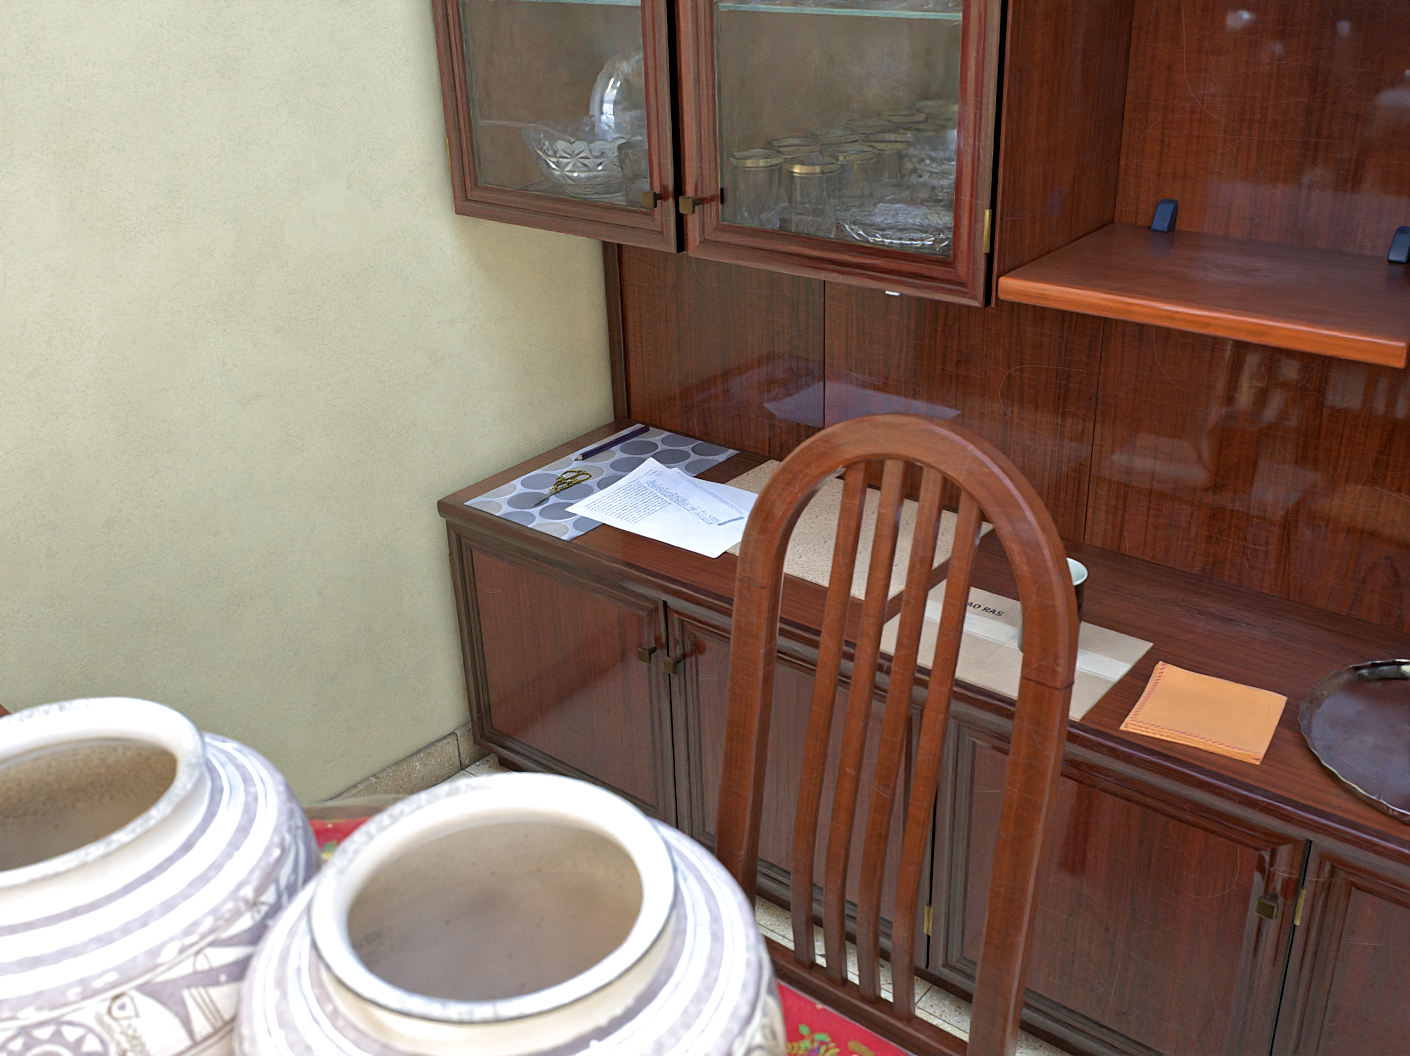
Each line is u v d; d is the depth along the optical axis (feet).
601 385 8.230
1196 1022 5.426
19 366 5.693
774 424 7.598
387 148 6.708
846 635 5.912
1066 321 6.268
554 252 7.677
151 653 6.494
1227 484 6.054
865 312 6.950
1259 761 4.992
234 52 6.012
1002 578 6.322
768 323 7.373
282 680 7.091
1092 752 5.196
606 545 6.768
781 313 7.293
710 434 7.933
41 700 6.153
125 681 6.433
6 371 5.659
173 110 5.882
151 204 5.920
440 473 7.497
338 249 6.657
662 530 6.861
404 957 2.732
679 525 6.899
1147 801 5.182
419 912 2.729
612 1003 2.087
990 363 6.596
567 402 8.060
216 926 2.389
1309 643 5.723
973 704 5.478
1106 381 6.246
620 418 8.298
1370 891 4.746
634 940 2.109
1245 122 5.472
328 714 7.371
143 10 5.678
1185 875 5.214
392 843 2.369
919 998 6.438
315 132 6.401
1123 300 4.956
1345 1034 5.015
